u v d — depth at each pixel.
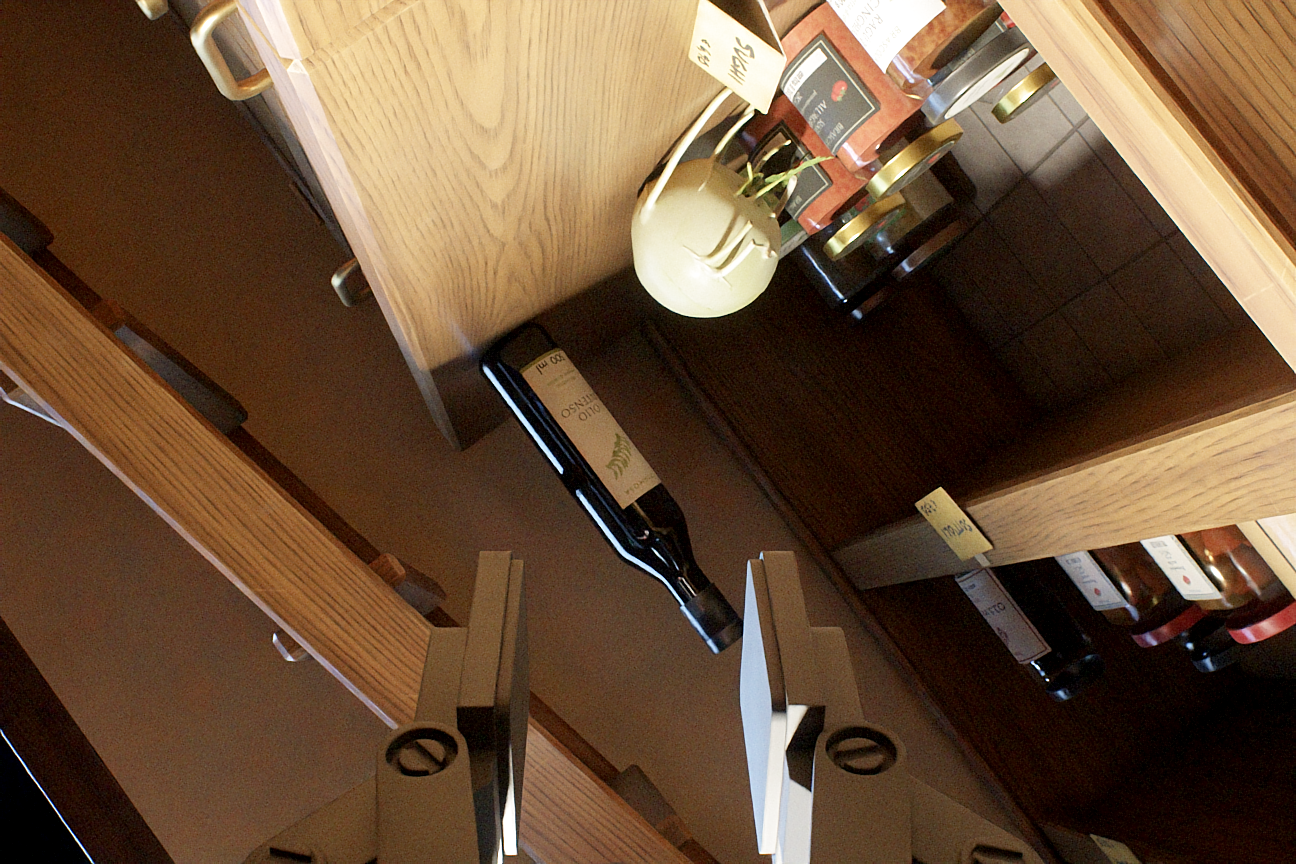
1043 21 0.467
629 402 1.406
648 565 0.992
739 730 1.366
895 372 1.346
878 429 1.337
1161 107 0.447
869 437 1.335
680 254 0.839
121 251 1.392
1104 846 1.120
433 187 0.626
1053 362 1.258
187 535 0.835
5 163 1.397
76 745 1.322
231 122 1.419
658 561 0.989
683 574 0.994
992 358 1.355
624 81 0.673
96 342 0.847
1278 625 0.761
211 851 1.316
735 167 1.014
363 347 1.395
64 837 8.122
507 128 0.622
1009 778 1.298
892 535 1.087
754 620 0.208
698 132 0.853
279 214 1.408
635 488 0.986
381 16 0.455
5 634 1.332
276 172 1.414
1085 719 1.311
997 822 1.371
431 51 0.499
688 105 0.785
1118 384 1.154
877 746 0.183
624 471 0.988
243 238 1.402
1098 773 1.304
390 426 1.385
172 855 1.313
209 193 1.406
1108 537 0.726
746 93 0.696
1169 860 1.024
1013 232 1.167
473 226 0.718
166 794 1.321
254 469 0.844
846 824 0.167
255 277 1.397
